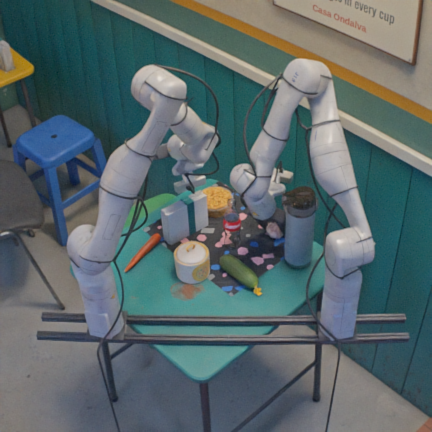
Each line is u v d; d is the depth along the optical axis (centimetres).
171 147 191.6
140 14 262.6
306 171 231.3
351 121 202.2
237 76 235.3
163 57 264.9
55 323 282.0
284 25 206.9
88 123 346.5
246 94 236.3
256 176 173.6
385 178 203.5
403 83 182.0
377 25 177.3
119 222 159.3
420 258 207.5
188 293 196.0
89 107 337.2
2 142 383.0
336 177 160.5
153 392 255.4
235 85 238.6
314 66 161.5
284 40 210.1
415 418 241.1
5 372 262.9
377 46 181.1
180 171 194.4
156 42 263.6
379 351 246.6
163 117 148.9
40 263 308.9
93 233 158.7
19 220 257.7
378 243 219.8
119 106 312.0
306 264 200.7
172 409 249.4
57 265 307.7
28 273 304.3
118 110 314.6
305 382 256.5
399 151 192.6
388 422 240.7
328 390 253.1
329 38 195.2
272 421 244.0
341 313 171.6
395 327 232.8
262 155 172.8
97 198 342.1
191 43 245.0
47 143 301.7
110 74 304.3
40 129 310.1
